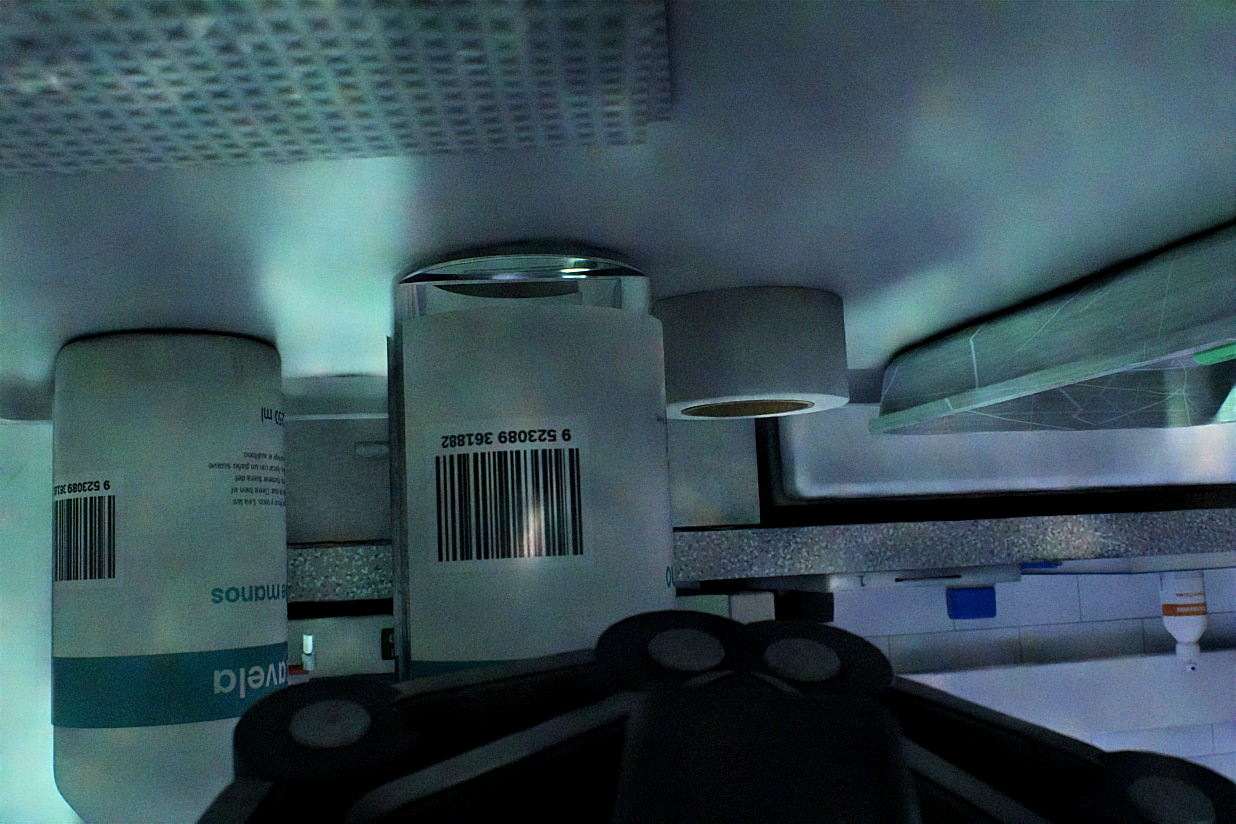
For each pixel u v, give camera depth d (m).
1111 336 0.283
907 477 1.106
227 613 0.308
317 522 1.014
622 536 0.238
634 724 0.065
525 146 0.171
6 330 0.303
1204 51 0.163
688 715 0.065
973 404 0.338
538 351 0.236
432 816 0.096
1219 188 0.229
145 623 0.299
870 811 0.058
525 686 0.115
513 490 0.233
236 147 0.165
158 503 0.303
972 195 0.226
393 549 0.257
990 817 0.099
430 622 0.236
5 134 0.157
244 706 0.308
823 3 0.143
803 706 0.066
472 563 0.233
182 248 0.236
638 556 0.241
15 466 0.743
